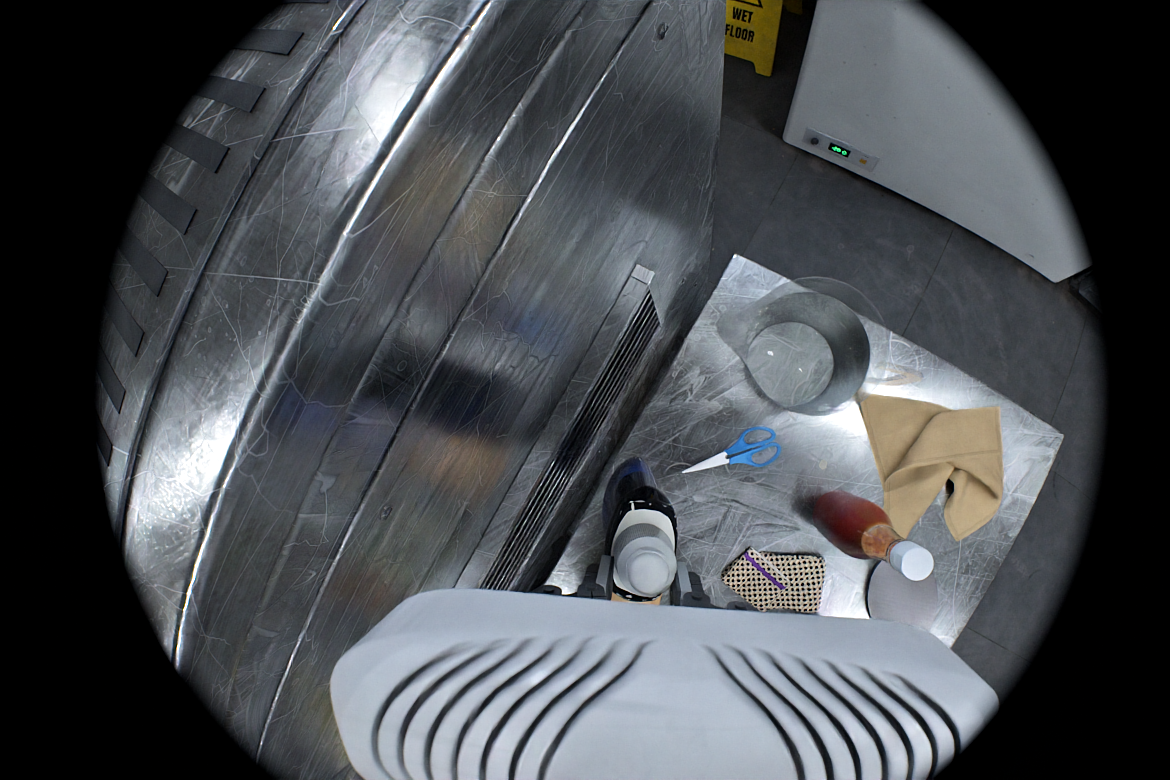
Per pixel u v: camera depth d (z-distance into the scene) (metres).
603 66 0.186
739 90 1.560
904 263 1.400
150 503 0.130
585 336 0.352
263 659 0.180
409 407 0.194
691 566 0.622
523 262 0.212
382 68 0.121
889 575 0.558
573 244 0.249
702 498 0.626
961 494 0.540
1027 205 1.050
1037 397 1.275
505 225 0.188
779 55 1.537
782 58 1.534
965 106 0.912
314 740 0.268
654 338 0.527
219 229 0.129
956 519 0.550
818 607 0.569
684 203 0.406
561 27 0.145
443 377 0.202
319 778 0.317
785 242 1.487
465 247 0.172
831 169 1.471
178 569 0.125
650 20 0.191
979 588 0.537
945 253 1.372
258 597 0.156
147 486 0.131
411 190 0.130
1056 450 0.527
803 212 1.482
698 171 0.401
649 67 0.216
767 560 0.595
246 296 0.125
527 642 0.054
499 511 0.380
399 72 0.120
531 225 0.201
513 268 0.207
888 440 0.580
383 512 0.211
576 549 0.658
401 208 0.131
